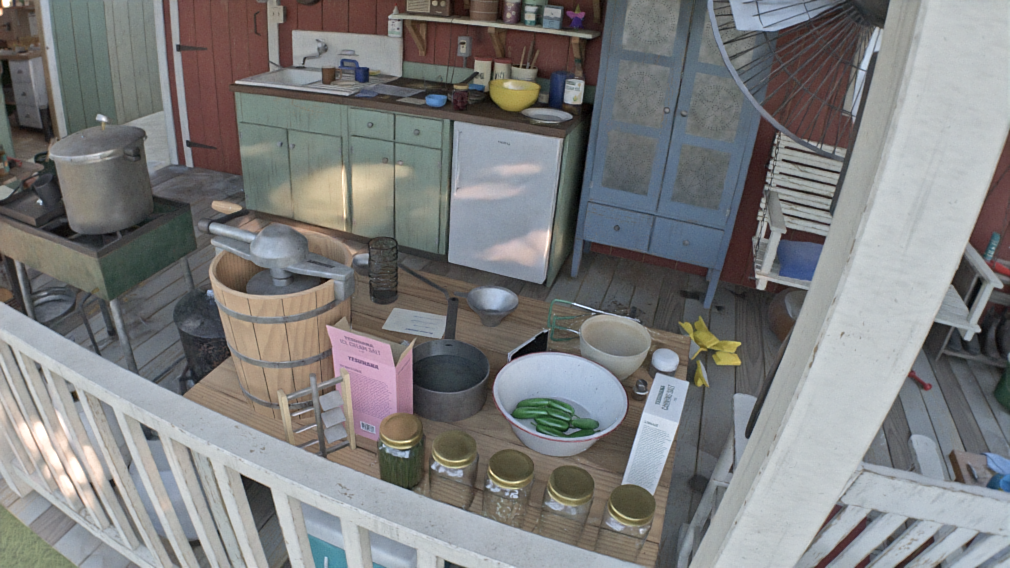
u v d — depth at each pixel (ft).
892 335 1.404
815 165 8.915
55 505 5.084
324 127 10.380
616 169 9.663
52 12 14.469
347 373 3.280
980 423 7.659
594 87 10.394
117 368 3.337
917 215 1.255
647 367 4.554
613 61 8.893
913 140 1.188
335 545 4.431
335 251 3.903
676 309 10.174
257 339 3.385
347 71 11.690
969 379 8.683
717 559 1.977
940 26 1.058
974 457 4.032
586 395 4.082
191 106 13.894
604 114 9.324
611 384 3.935
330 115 10.224
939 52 1.083
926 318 1.349
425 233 10.553
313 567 3.417
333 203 10.980
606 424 3.794
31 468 5.110
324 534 4.400
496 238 10.232
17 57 15.887
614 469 3.602
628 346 4.528
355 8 11.322
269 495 6.096
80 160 5.114
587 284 10.732
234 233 3.610
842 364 1.492
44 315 8.433
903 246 1.300
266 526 5.731
